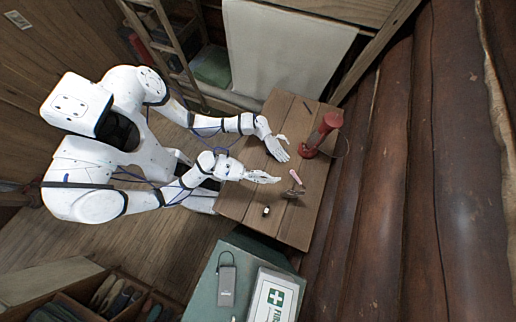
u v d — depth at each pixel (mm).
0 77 1076
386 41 607
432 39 426
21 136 1262
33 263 1312
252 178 490
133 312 1049
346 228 500
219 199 681
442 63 370
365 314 309
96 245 1368
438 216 250
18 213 1456
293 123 835
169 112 533
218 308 472
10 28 1042
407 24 645
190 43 1629
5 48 1053
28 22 1096
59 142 1494
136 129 410
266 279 446
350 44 1226
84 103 262
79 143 290
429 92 363
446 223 238
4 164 1236
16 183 1285
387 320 285
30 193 1386
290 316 416
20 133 1252
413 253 266
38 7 1110
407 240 290
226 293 468
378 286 315
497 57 278
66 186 267
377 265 331
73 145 285
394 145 432
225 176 477
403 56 572
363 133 639
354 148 631
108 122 329
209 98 1492
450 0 434
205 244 1383
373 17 568
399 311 279
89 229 1414
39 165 1425
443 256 225
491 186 224
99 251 1351
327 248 519
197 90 1399
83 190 289
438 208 254
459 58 344
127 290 1140
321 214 682
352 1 552
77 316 835
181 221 1451
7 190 1242
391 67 593
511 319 168
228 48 1668
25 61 1145
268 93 1422
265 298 429
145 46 1177
